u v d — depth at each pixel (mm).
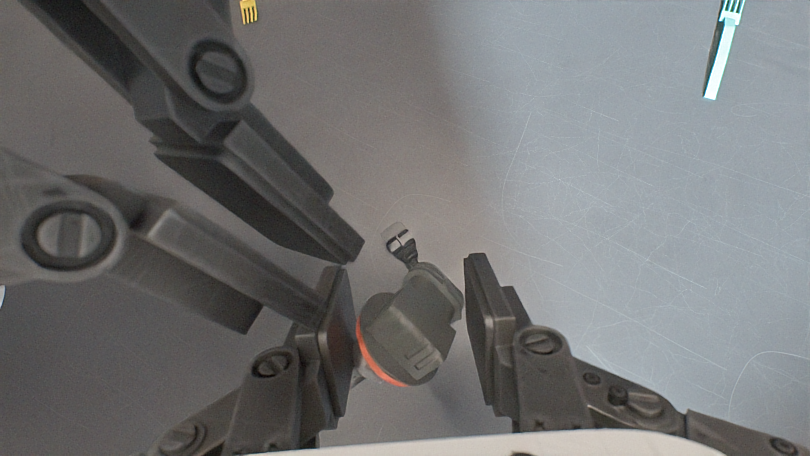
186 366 441
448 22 525
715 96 455
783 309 392
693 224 422
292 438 68
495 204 452
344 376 109
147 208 57
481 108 486
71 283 484
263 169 64
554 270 425
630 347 397
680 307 402
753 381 378
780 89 451
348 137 496
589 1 510
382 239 456
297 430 73
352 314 130
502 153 468
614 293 413
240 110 67
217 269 60
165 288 62
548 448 54
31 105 565
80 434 434
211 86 58
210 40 58
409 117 494
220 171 65
